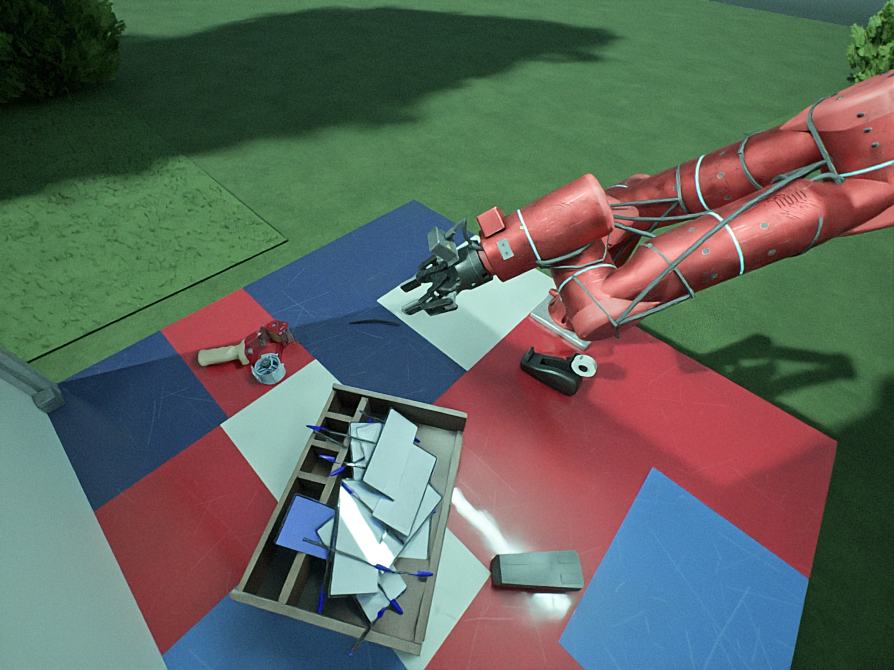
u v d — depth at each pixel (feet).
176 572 2.257
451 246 1.930
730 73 20.198
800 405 6.795
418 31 22.573
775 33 27.408
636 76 19.003
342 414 2.647
